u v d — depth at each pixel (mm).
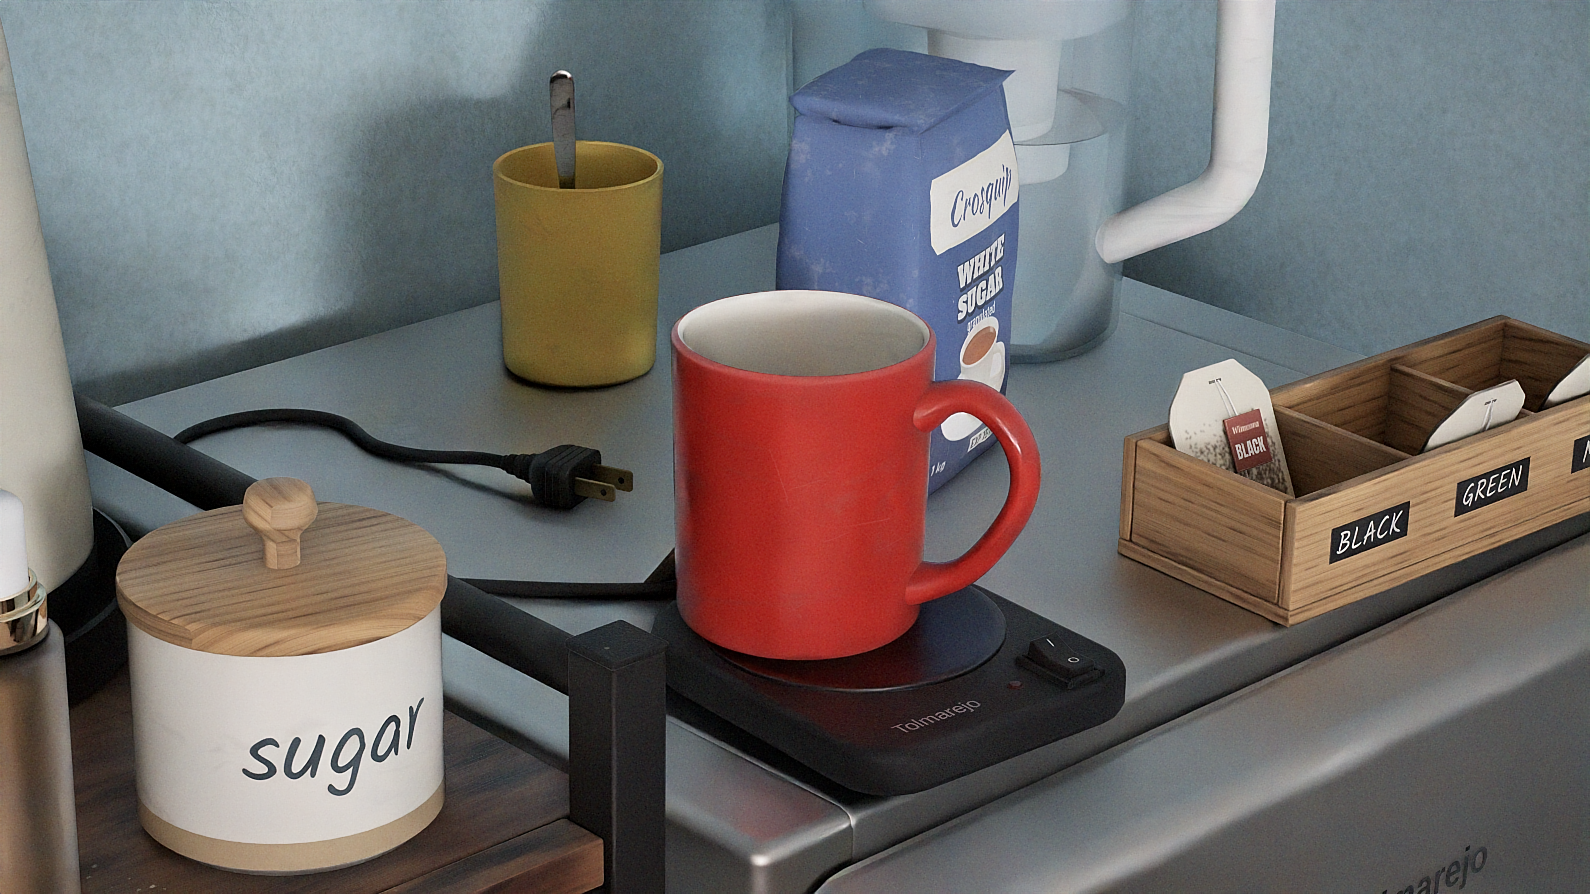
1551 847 1181
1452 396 1238
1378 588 1166
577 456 1228
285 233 1392
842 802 1021
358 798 928
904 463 1049
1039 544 1202
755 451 1035
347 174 1406
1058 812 1025
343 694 915
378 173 1417
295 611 912
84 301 1334
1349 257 1604
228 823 925
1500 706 1130
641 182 1311
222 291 1379
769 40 1552
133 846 948
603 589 1152
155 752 931
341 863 932
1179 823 1027
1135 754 1062
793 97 1194
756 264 1478
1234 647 1130
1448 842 1132
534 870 941
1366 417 1258
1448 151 1548
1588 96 1486
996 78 1222
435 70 1423
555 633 968
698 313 1077
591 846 954
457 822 964
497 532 1204
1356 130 1583
